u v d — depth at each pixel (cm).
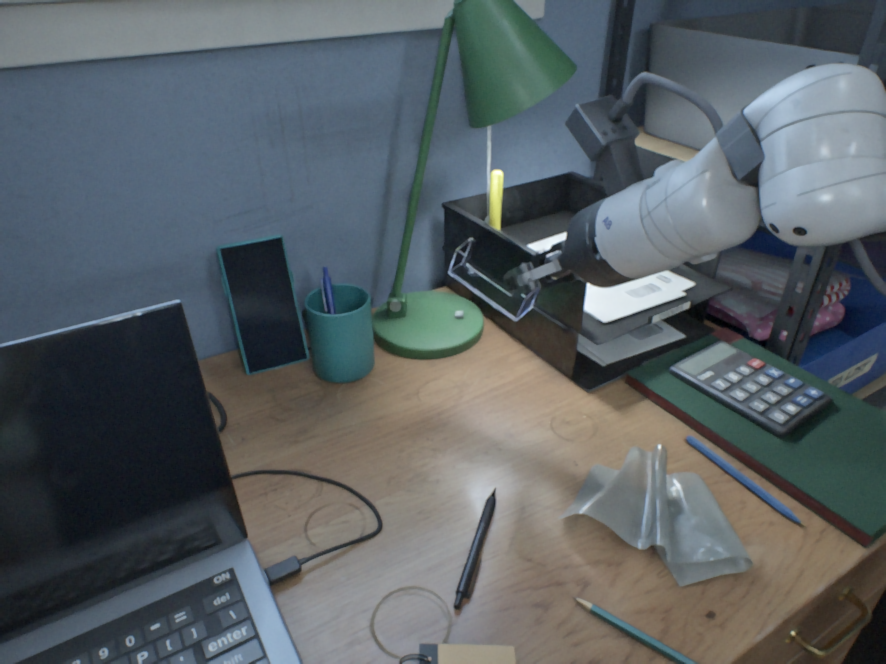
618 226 49.9
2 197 68.2
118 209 74.7
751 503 63.9
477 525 61.7
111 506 51.5
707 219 43.6
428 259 102.4
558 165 107.8
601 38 100.2
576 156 109.0
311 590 55.8
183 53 70.9
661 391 76.3
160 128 73.1
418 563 58.1
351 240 93.3
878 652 113.5
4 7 60.1
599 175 109.5
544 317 81.2
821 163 35.7
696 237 44.9
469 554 57.7
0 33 60.8
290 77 78.1
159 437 52.1
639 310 80.5
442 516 62.6
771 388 74.8
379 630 52.6
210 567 55.7
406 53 84.5
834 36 112.3
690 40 92.8
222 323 88.5
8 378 45.9
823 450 67.8
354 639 52.0
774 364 80.8
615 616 52.9
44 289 74.5
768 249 134.5
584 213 55.0
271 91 77.7
